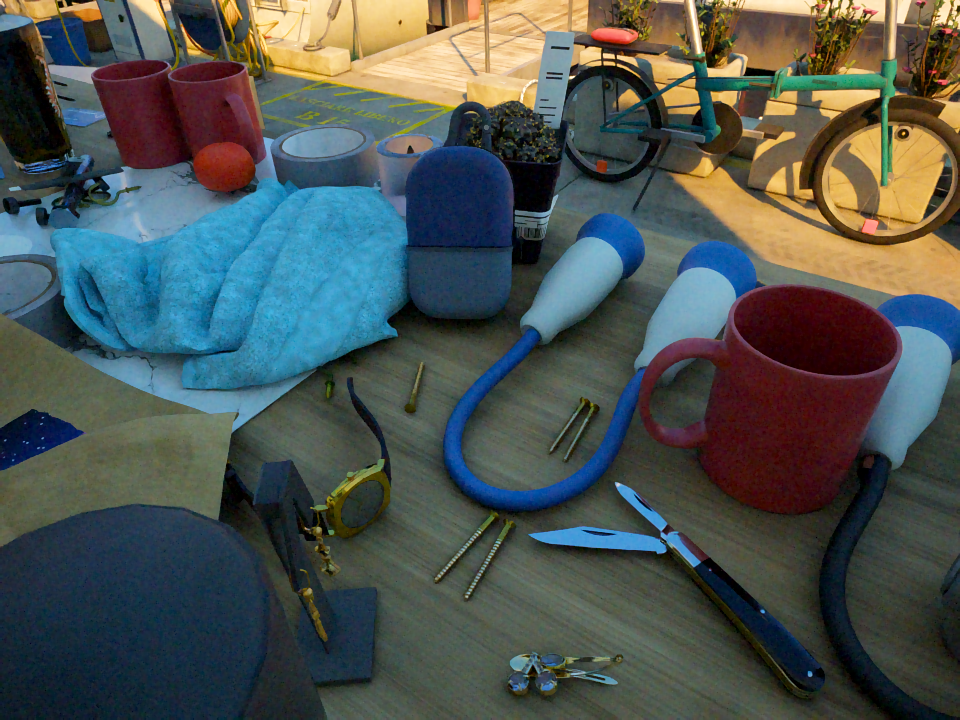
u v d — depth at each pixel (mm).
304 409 442
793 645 296
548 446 410
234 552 117
